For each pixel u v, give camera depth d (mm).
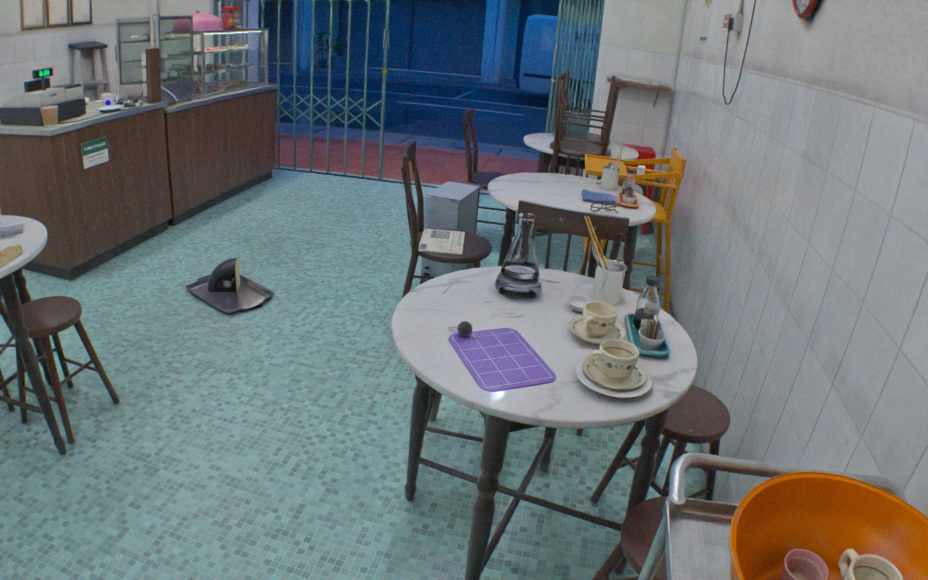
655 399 1197
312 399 2339
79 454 1859
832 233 1309
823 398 1221
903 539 636
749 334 1866
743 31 2398
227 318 2874
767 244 1813
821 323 1305
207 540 1621
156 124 3570
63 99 2902
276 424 2171
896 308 960
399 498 1884
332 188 5091
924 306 862
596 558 1694
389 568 1615
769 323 1687
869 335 1053
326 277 3411
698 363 2512
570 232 1952
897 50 1021
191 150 4005
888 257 1016
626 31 4372
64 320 1842
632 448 2197
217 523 1689
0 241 1683
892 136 1033
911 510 636
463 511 1853
